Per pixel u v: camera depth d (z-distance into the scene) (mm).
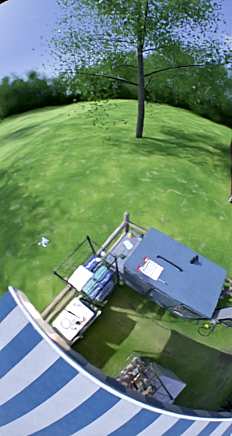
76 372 513
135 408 336
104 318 2436
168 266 1883
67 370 514
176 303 1707
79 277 1323
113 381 536
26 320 695
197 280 1722
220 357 1601
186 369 1614
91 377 494
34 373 443
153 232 2234
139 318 2434
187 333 2135
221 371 1353
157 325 2319
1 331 580
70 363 545
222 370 1362
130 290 2805
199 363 1644
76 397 377
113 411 318
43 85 23101
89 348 2039
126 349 2039
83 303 2027
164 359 1842
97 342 2128
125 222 2907
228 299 2434
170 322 2331
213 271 1775
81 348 2027
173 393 919
